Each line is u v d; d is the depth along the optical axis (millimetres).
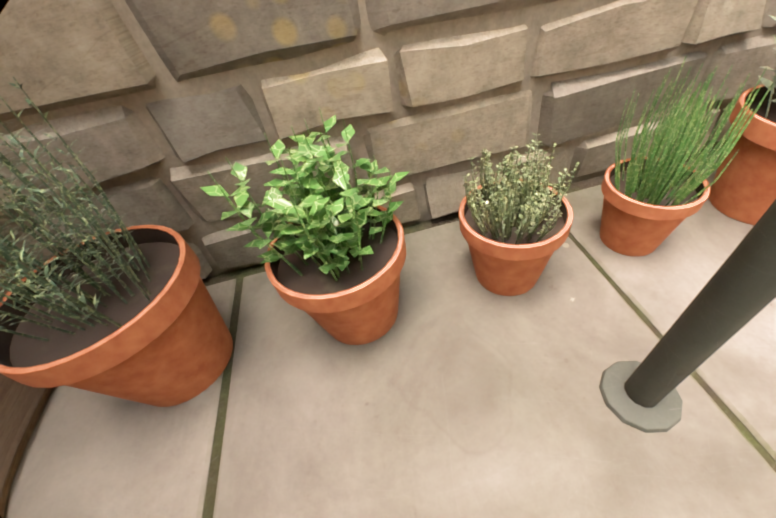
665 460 409
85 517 445
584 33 556
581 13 545
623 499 389
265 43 462
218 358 548
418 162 649
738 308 282
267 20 445
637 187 587
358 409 498
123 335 381
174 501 445
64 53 412
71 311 453
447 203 731
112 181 551
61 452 508
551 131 659
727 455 404
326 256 432
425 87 549
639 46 590
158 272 485
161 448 494
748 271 261
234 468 464
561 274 618
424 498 414
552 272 623
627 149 757
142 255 482
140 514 440
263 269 732
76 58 419
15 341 429
